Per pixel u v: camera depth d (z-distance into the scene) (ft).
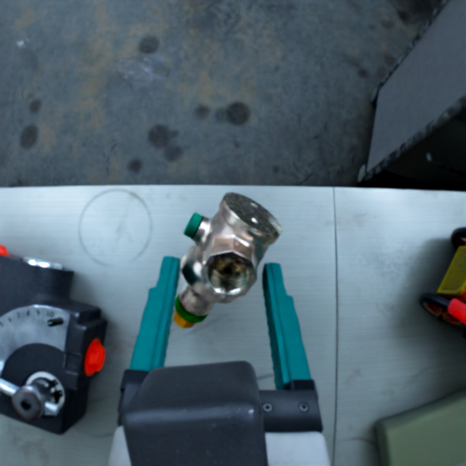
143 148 4.166
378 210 1.082
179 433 0.165
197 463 0.164
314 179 4.155
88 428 0.960
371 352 1.016
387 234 1.072
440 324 1.032
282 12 4.518
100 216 1.060
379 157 3.534
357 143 4.241
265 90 4.317
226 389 0.188
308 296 1.038
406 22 4.571
